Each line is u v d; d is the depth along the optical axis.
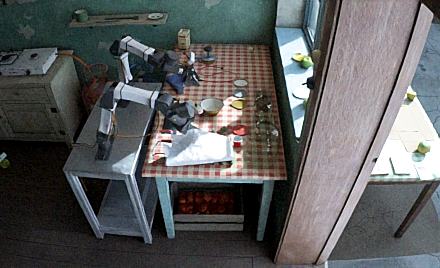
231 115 2.107
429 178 1.744
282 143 1.939
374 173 1.765
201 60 2.554
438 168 1.801
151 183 2.508
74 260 2.201
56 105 2.623
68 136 2.858
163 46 2.786
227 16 2.589
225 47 2.692
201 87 2.311
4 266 2.119
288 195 1.884
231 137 1.972
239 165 1.822
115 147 1.926
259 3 2.504
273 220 2.422
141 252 2.266
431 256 2.174
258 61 2.545
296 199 1.690
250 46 2.705
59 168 2.796
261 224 2.186
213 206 2.430
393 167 1.804
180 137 1.833
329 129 1.363
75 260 2.202
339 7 1.023
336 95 1.246
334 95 1.247
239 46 2.704
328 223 1.841
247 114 2.114
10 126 2.800
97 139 1.822
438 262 2.132
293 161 1.787
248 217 2.474
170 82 2.311
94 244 2.299
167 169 1.802
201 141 1.803
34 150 2.943
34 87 2.507
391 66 1.146
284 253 2.090
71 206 2.525
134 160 1.857
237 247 2.300
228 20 2.613
